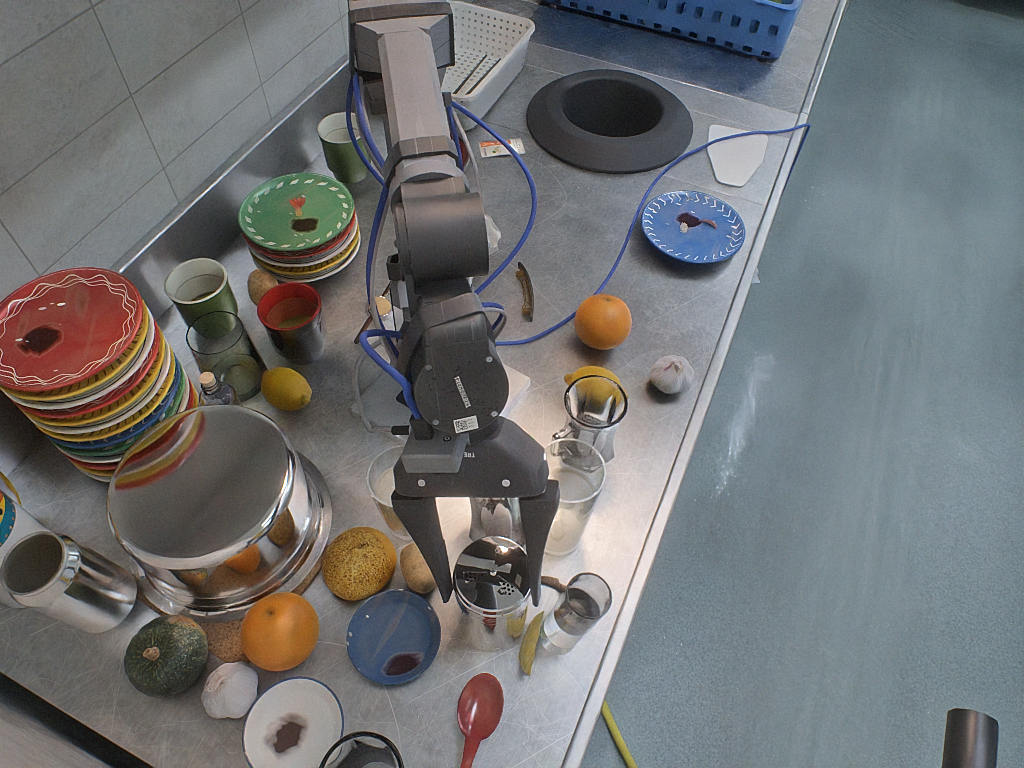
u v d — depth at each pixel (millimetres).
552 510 532
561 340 908
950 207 2376
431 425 458
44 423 662
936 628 1549
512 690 663
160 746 626
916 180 2454
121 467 671
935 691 1471
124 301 681
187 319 854
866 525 1690
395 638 678
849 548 1655
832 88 2772
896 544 1663
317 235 905
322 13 1026
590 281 969
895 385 1934
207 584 648
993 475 1777
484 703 652
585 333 864
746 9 1258
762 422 1854
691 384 845
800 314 2076
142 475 666
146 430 732
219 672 624
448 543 746
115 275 693
